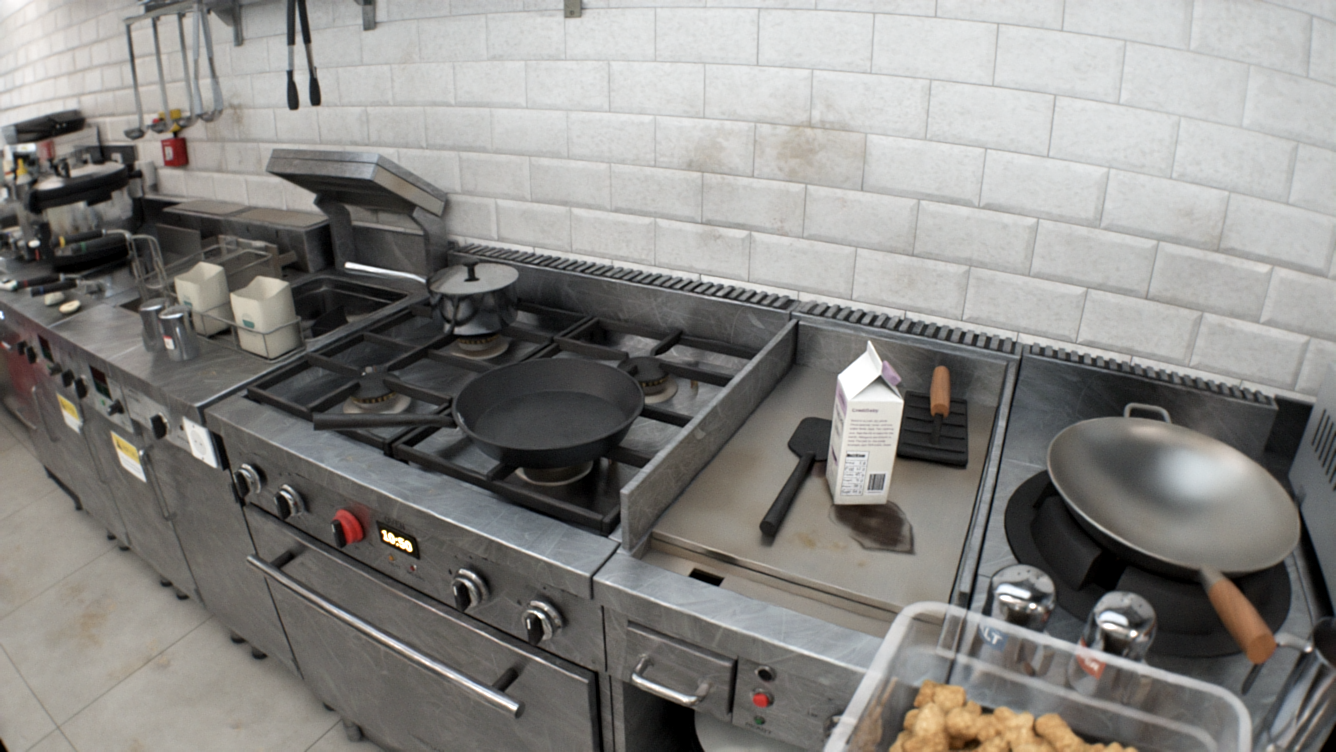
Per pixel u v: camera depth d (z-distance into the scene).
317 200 1.753
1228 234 0.989
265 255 1.801
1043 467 1.036
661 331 1.452
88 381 1.513
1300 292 0.954
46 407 1.875
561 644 0.957
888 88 1.171
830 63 1.200
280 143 1.933
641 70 1.362
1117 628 0.612
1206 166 0.971
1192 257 1.031
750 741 1.081
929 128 1.167
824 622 0.772
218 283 1.454
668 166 1.417
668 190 1.433
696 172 1.396
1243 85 0.900
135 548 1.837
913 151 1.191
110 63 2.274
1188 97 0.949
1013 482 1.003
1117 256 1.091
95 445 1.697
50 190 1.836
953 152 1.161
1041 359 1.161
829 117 1.236
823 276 1.351
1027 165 1.111
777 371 1.269
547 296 1.575
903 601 0.790
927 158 1.185
